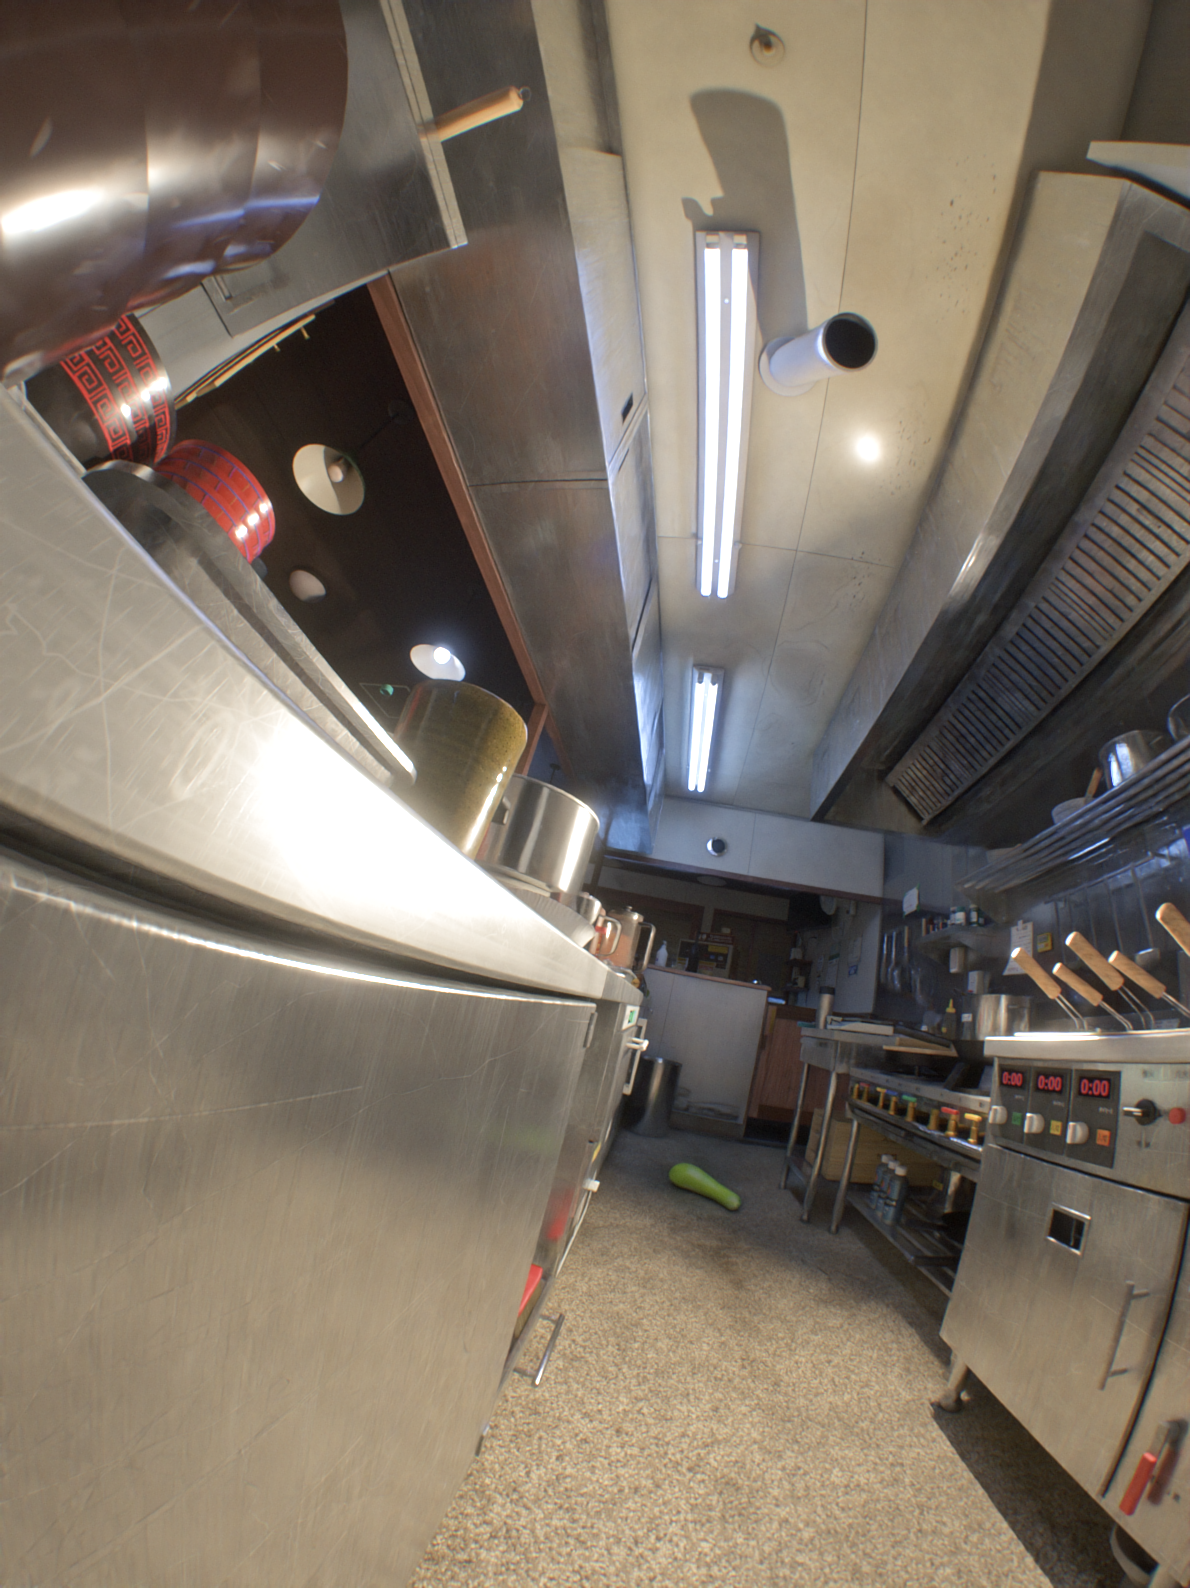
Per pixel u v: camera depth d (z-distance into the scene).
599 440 0.873
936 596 1.151
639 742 2.028
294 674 0.130
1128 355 0.527
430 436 0.901
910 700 2.033
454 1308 0.197
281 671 0.125
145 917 0.057
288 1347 0.075
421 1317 0.156
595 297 0.654
